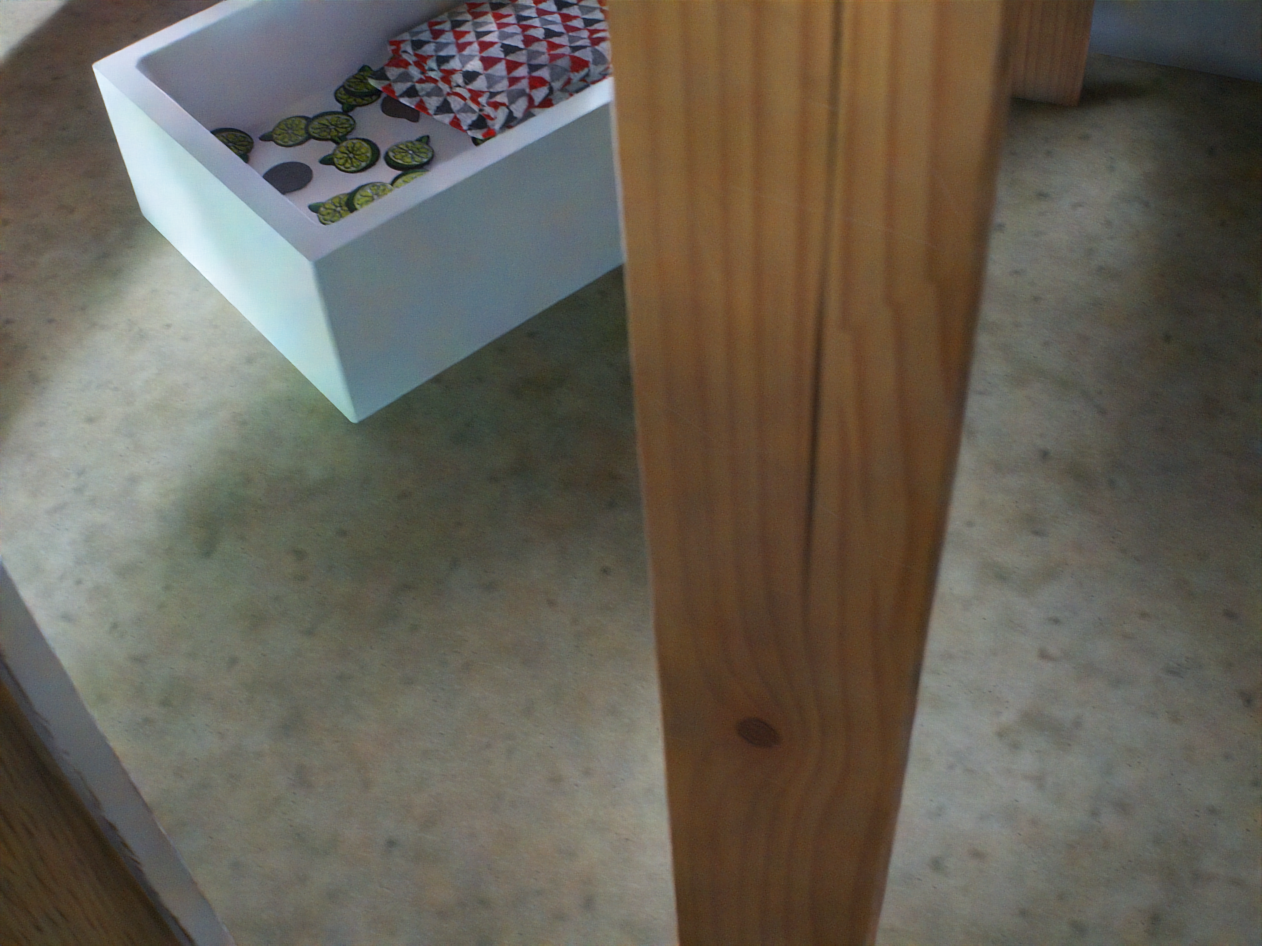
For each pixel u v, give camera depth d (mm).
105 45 1518
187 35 1224
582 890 880
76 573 1057
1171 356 1140
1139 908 849
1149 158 1300
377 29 1332
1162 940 834
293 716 970
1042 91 1352
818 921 650
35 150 1402
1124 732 928
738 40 337
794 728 539
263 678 991
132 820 470
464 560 1048
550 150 1111
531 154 1100
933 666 970
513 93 1214
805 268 380
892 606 469
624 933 861
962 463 1081
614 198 1188
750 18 331
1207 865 863
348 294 1059
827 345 397
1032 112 1351
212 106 1263
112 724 972
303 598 1033
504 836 906
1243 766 905
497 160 1081
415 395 1155
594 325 1194
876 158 348
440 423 1134
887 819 567
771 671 517
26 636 398
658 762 935
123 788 461
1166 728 927
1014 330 1167
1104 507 1047
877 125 341
